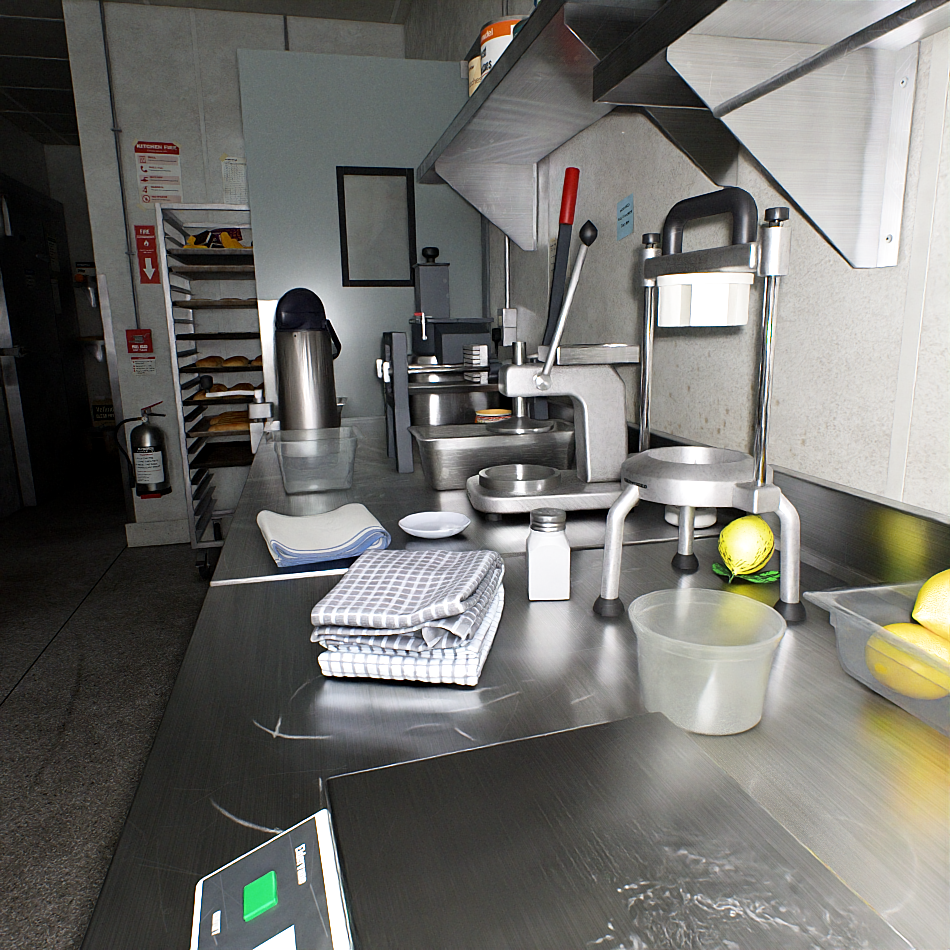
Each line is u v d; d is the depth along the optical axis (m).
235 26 3.683
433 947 0.271
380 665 0.607
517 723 0.549
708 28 0.704
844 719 0.546
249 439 4.113
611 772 0.374
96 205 3.697
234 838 0.431
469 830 0.333
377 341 2.532
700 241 1.179
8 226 4.780
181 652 2.735
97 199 3.693
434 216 2.490
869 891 0.383
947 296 0.737
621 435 1.160
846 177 0.787
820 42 0.745
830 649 0.661
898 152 0.779
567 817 0.341
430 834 0.331
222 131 3.765
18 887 1.596
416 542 1.006
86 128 3.619
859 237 0.806
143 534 4.069
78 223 6.405
